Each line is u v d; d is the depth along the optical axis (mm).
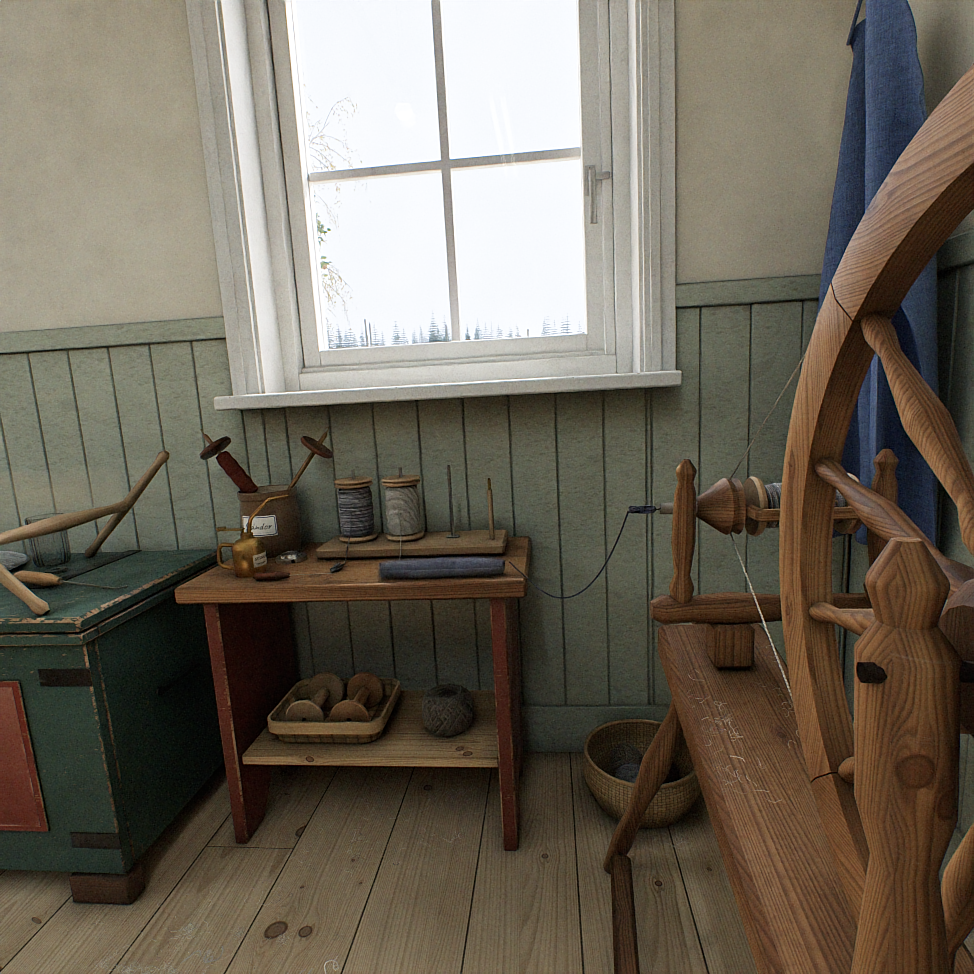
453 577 971
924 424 341
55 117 1185
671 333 1135
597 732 1214
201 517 1302
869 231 374
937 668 257
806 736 499
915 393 352
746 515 708
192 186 1182
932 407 342
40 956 876
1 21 1163
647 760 884
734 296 1113
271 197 1269
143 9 1134
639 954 831
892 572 267
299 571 1055
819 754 480
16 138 1199
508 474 1221
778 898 479
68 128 1186
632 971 742
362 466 1248
